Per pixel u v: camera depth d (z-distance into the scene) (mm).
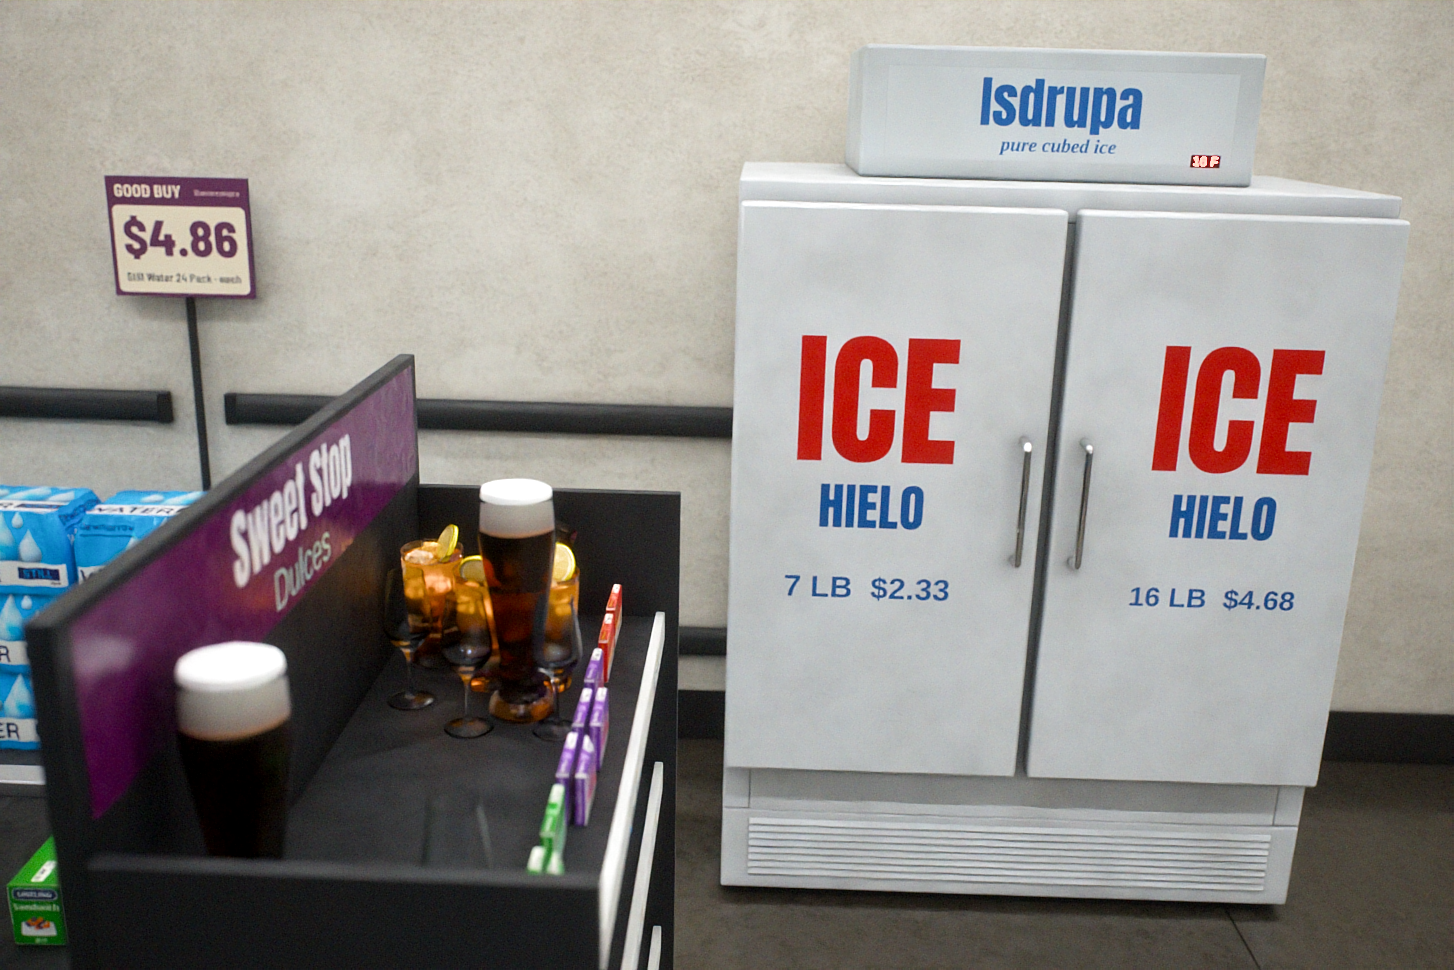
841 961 2798
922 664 2784
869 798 2946
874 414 2634
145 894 871
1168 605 2732
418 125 3299
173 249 3337
